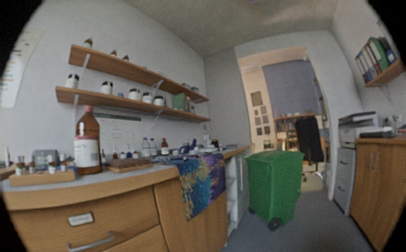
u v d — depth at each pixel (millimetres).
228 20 1198
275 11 908
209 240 591
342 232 416
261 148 4458
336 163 994
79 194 155
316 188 1457
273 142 4220
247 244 817
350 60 695
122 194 268
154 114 1014
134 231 264
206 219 596
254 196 1224
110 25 605
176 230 404
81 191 162
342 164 834
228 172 1163
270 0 754
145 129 993
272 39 1408
